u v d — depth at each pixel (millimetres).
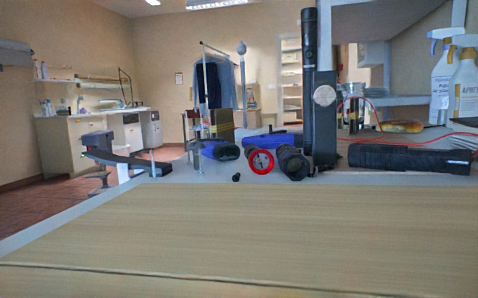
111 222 272
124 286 175
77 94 5185
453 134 546
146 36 6738
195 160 506
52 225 309
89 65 5480
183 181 447
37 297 170
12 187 4029
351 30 1611
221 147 552
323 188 334
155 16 6624
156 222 265
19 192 3853
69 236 247
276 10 6070
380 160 426
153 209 298
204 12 6383
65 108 4758
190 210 289
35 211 3101
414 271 174
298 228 238
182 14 6490
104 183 3649
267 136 667
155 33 6683
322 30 1152
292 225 243
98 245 229
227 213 276
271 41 6180
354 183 392
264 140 665
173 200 321
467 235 214
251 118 5857
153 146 6608
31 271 198
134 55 6868
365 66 2411
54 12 4752
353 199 295
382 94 1310
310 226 240
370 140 669
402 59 1772
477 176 395
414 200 284
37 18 4458
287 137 655
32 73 4355
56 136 4321
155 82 6859
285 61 10362
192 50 6562
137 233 245
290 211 273
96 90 5645
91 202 375
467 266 178
